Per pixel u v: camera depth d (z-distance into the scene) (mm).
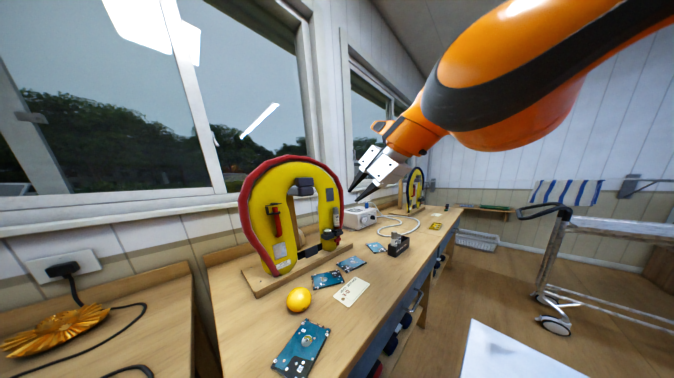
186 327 339
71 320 327
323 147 909
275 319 351
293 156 453
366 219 937
